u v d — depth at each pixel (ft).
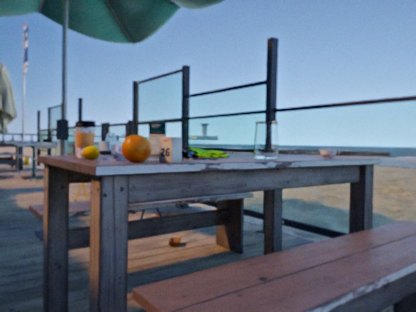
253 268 3.521
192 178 4.166
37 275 7.106
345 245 4.398
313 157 6.510
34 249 8.804
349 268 3.573
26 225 11.277
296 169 5.309
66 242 5.307
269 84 10.696
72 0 12.522
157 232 7.790
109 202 3.458
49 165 5.140
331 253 4.062
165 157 3.936
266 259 3.802
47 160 4.818
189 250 8.916
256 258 3.828
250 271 3.437
